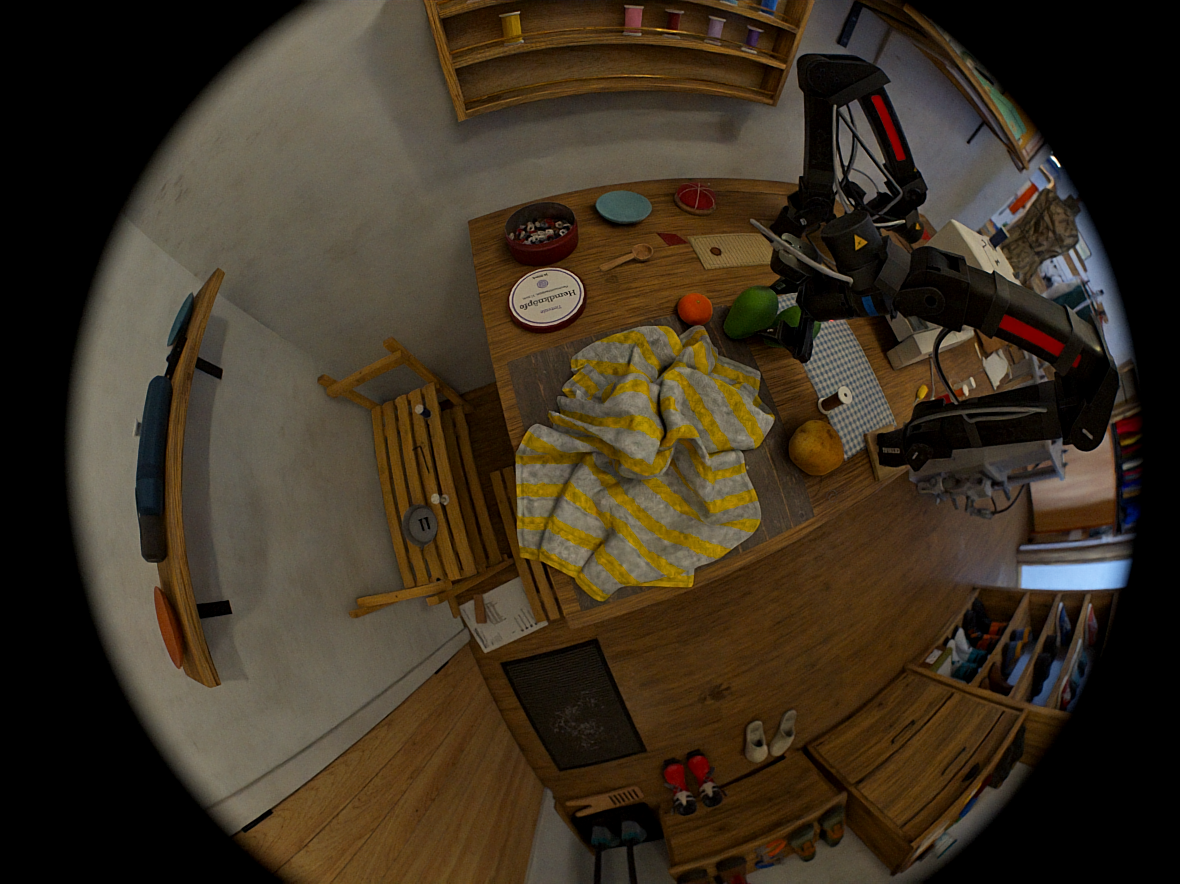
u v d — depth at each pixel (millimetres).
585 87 264
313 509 540
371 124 220
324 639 422
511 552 1102
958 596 1018
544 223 480
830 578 1080
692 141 437
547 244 427
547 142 390
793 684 988
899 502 1141
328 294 491
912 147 326
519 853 440
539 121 342
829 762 697
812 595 1068
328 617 464
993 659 470
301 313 485
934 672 748
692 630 1050
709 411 379
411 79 180
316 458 593
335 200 310
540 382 430
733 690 994
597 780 898
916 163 381
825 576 1083
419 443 838
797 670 1001
